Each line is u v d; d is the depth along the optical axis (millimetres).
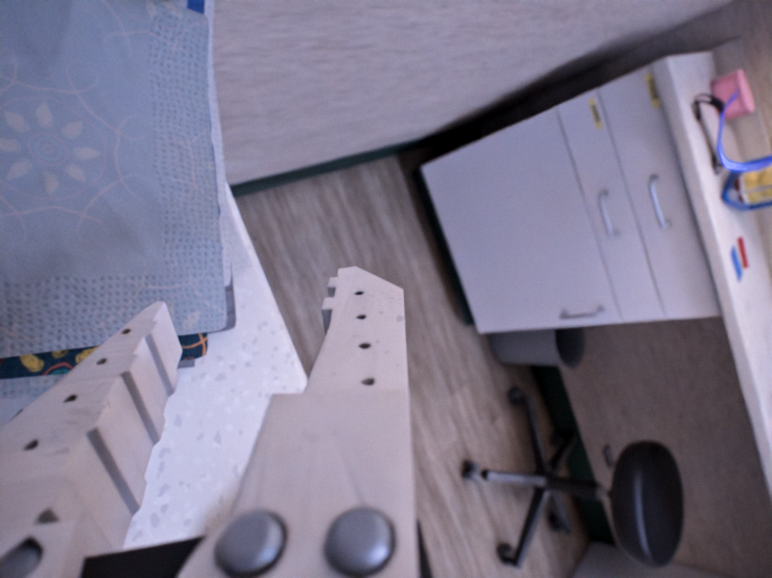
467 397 1593
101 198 145
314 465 50
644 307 1130
